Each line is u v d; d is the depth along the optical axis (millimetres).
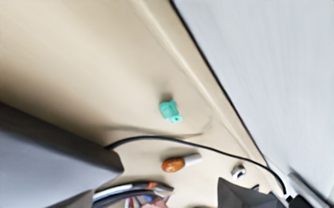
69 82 108
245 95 121
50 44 96
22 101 98
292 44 50
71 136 115
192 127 195
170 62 145
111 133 139
